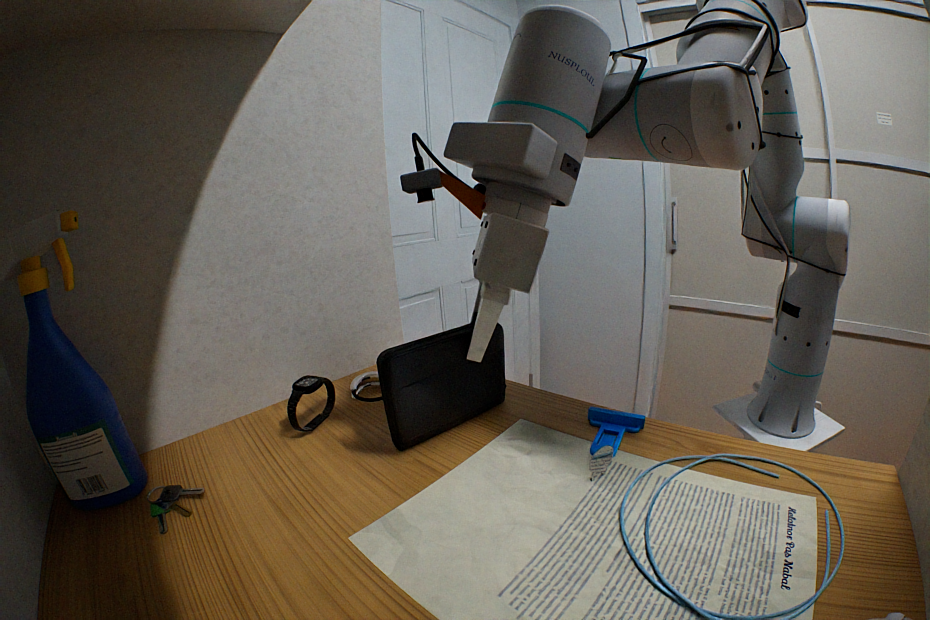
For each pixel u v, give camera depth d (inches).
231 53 11.64
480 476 10.98
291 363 16.85
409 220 45.31
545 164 10.64
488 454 12.12
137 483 8.35
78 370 7.01
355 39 16.34
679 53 10.92
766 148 16.31
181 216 11.85
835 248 14.41
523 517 9.04
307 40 14.31
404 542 8.31
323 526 8.76
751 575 5.28
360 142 18.12
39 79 4.81
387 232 20.44
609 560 7.10
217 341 13.81
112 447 7.65
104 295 9.52
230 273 14.01
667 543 7.16
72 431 6.42
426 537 8.50
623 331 60.38
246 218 14.23
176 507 8.17
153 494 8.63
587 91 10.75
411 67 41.29
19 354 6.23
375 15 16.81
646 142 11.32
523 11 55.11
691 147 9.82
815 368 16.88
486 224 11.42
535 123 10.76
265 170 14.50
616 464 10.74
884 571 3.02
